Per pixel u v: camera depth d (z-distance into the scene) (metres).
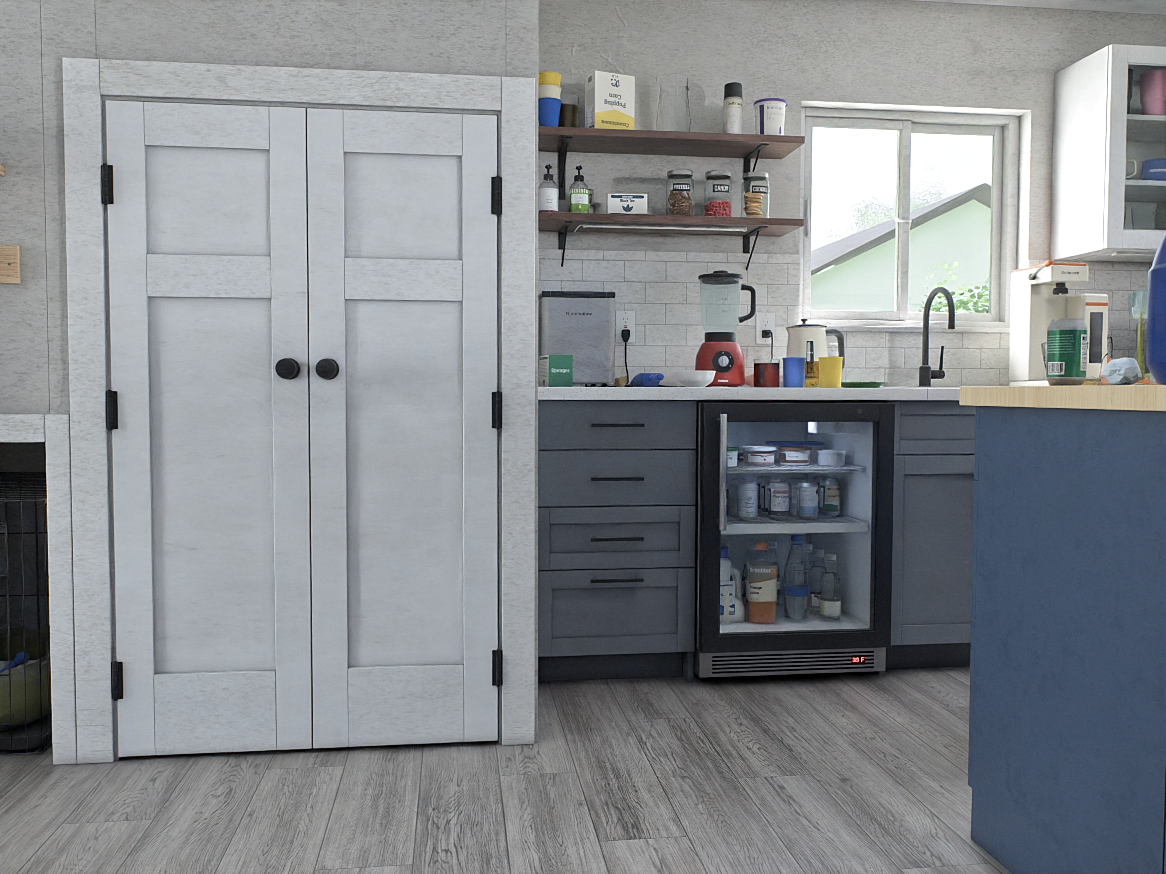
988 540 1.932
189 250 2.377
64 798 2.186
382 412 2.453
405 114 2.418
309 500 2.432
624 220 3.325
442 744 2.525
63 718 2.377
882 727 2.662
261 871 1.857
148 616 2.394
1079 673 1.652
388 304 2.443
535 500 2.515
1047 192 3.772
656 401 2.992
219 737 2.429
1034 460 1.778
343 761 2.408
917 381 3.731
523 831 2.029
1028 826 1.801
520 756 2.444
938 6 3.682
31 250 2.332
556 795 2.209
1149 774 1.486
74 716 2.381
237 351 2.402
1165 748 1.452
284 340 2.405
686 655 3.081
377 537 2.466
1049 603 1.735
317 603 2.445
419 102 2.418
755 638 2.994
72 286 2.334
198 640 2.421
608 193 3.554
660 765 2.388
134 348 2.361
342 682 2.461
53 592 2.361
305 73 2.380
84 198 2.328
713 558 2.965
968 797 2.205
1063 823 1.697
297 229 2.397
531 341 2.480
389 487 2.464
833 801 2.181
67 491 2.355
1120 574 1.549
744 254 3.621
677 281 3.594
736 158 3.609
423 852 1.935
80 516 2.360
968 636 3.159
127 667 2.393
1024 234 3.795
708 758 2.434
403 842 1.978
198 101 2.365
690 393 2.974
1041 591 1.758
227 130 2.366
